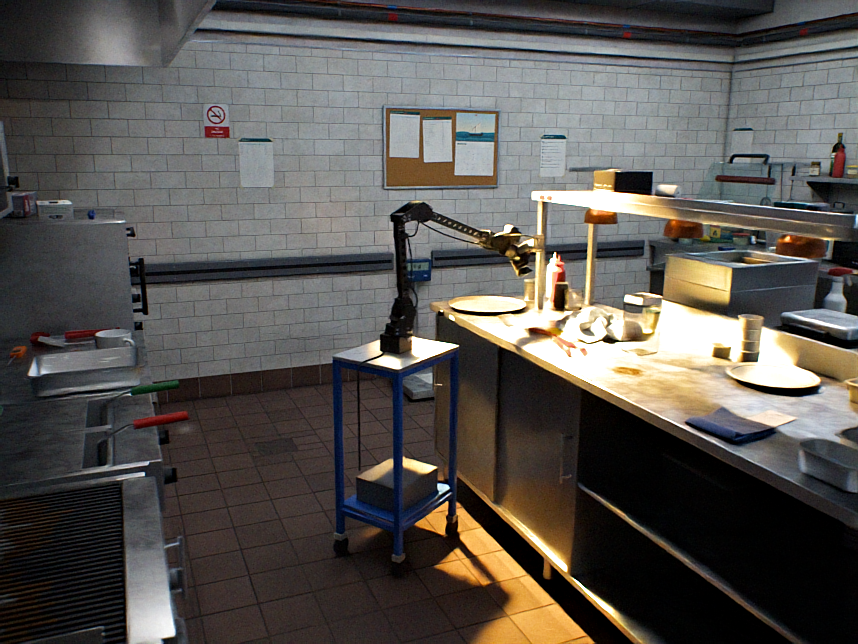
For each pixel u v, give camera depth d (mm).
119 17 3785
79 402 2095
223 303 4791
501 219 5429
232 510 3385
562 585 2824
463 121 5143
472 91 5132
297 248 4899
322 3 4632
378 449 4079
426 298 5334
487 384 3075
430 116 5045
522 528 2911
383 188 5032
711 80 5877
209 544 3095
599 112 5551
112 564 1293
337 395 2867
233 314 4831
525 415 2834
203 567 2926
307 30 4581
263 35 4541
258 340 4931
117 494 1557
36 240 2759
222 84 4507
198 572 2891
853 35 4959
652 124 5754
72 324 2868
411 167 5071
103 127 4312
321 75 4720
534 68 5275
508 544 3113
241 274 4773
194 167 4548
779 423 1980
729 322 2767
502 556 3021
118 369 2192
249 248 4779
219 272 4718
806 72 5309
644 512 2306
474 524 3276
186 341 4753
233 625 2573
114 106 4310
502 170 5348
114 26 3785
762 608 1828
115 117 4324
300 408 4708
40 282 2795
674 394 2211
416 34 4847
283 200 4797
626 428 2542
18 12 3617
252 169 4680
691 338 2867
